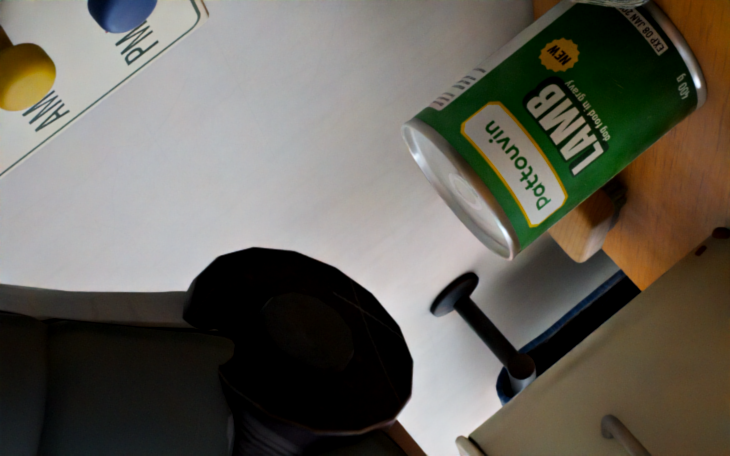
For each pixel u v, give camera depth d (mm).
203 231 760
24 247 657
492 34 809
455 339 1195
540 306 1287
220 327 87
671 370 728
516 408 736
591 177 659
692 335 733
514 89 648
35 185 626
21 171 611
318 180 804
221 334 87
